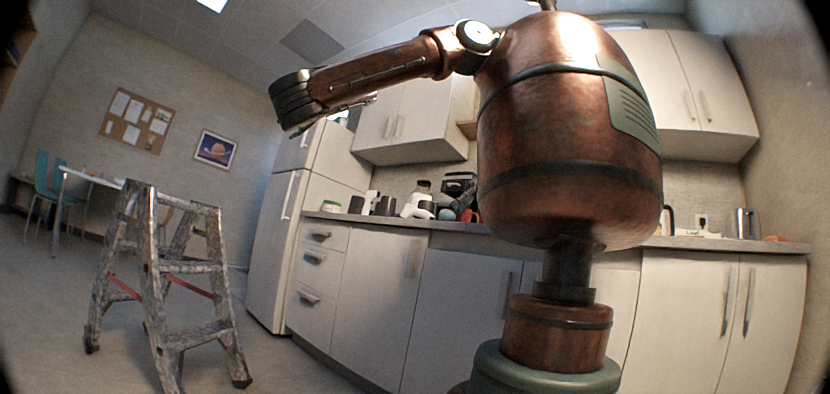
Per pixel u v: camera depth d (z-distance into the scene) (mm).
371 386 1149
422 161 1933
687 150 860
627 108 313
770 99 337
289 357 1329
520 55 410
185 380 699
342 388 1146
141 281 521
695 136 742
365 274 1245
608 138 306
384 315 1125
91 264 1092
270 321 1553
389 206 1304
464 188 1329
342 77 421
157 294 527
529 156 363
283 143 2043
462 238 1030
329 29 2159
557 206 338
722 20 496
